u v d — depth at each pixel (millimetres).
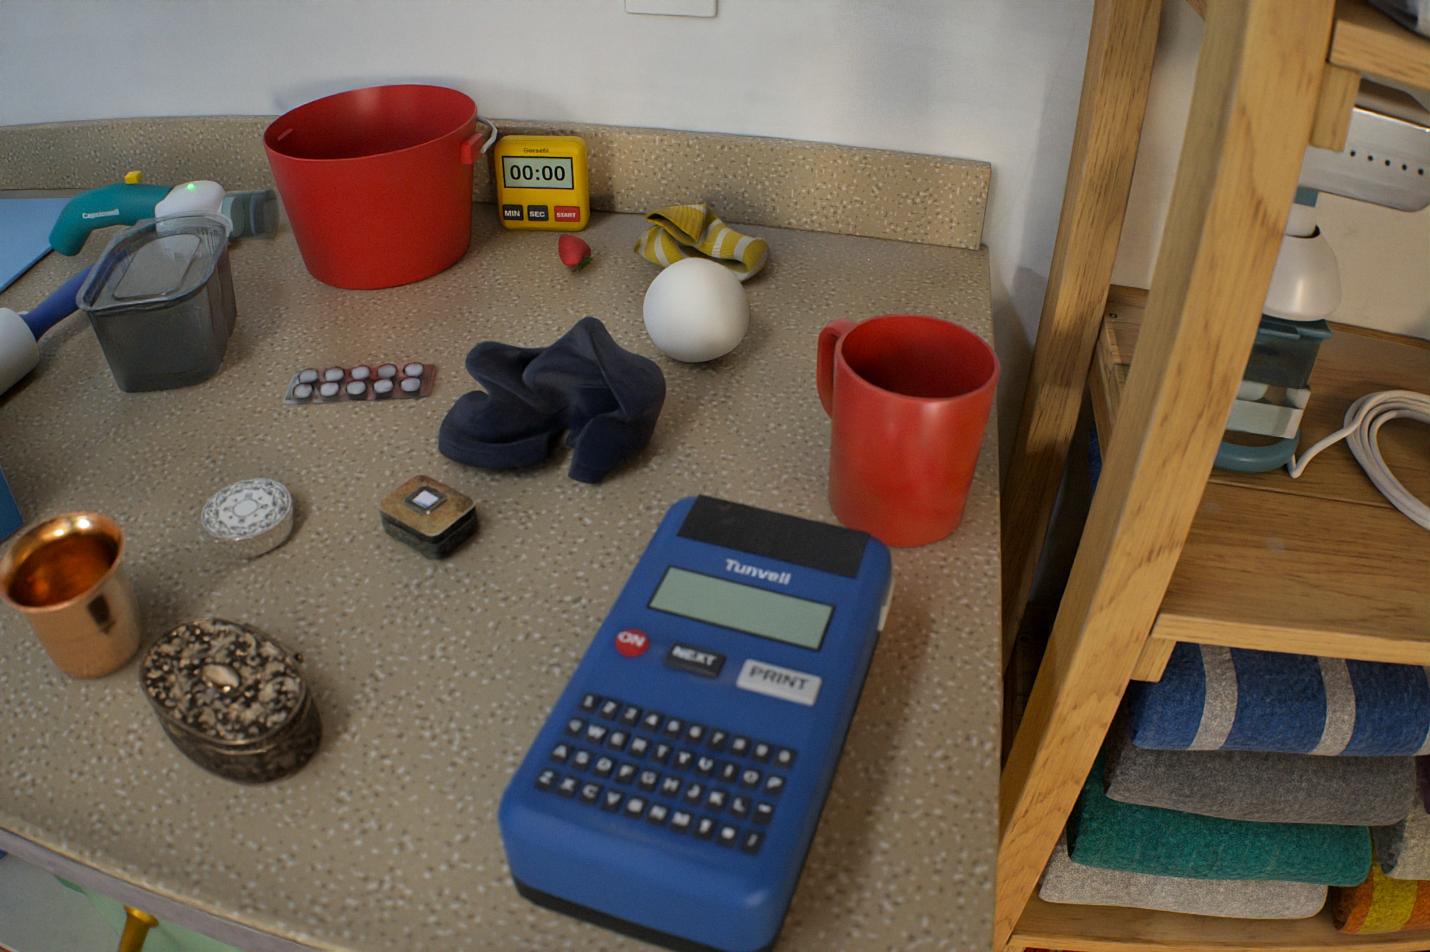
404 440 622
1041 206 807
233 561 538
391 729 456
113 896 402
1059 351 809
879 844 414
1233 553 578
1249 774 649
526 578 533
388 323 727
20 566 458
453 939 377
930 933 381
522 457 586
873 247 822
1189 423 467
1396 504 607
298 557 542
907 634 505
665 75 805
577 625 509
